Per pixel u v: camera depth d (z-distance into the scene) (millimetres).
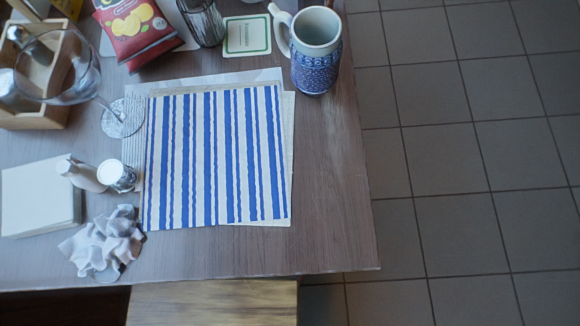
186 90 605
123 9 565
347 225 521
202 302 760
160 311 758
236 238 524
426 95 1408
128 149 579
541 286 1161
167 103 598
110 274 512
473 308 1151
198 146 569
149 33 562
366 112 1398
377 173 1315
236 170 552
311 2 583
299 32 516
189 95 601
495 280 1174
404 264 1206
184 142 573
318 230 521
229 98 595
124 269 518
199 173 554
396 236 1237
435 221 1247
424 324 1143
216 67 623
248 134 571
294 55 495
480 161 1309
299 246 515
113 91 618
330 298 1183
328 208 531
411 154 1332
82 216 548
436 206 1264
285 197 535
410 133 1359
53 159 560
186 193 545
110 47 647
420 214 1258
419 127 1365
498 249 1205
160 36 568
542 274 1172
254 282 767
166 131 581
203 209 536
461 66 1442
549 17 1496
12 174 554
